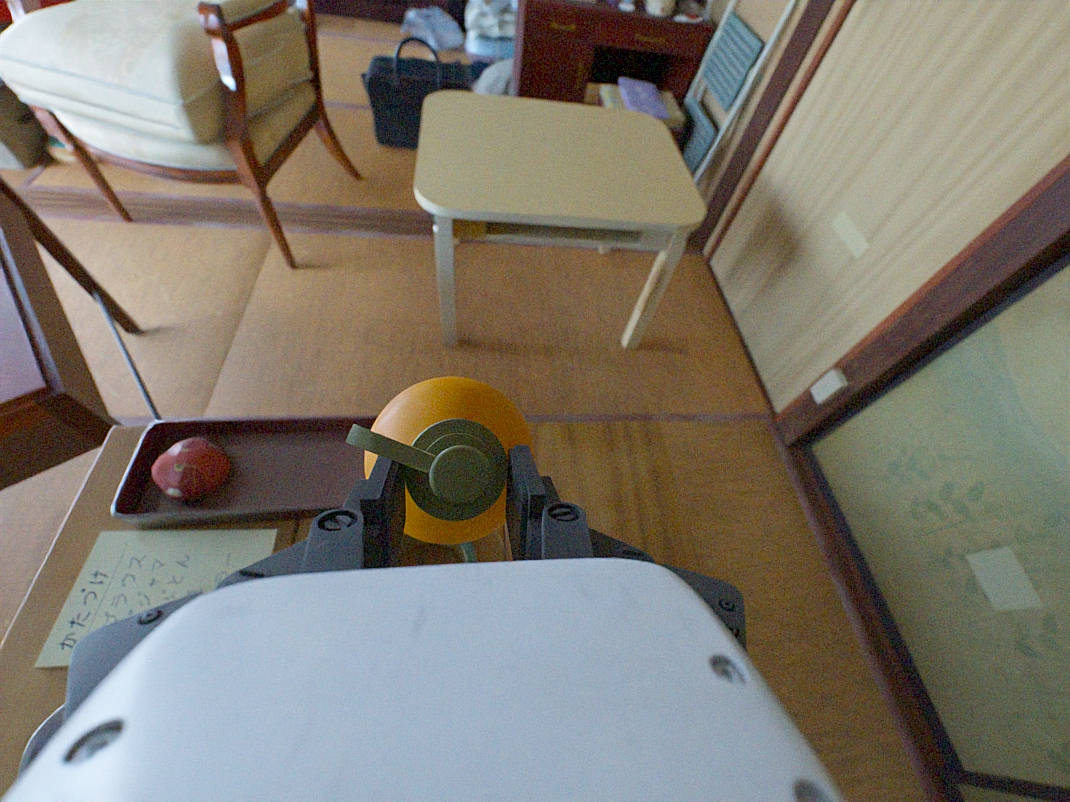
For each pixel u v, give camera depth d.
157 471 0.390
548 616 0.072
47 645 0.340
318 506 0.400
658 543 0.456
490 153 1.168
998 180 0.855
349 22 2.775
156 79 1.066
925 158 0.992
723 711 0.059
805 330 1.349
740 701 0.061
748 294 1.627
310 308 1.461
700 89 1.888
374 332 1.442
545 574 0.085
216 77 1.146
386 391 1.324
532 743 0.051
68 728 0.053
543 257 1.769
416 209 1.827
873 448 1.167
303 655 0.062
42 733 0.290
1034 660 0.834
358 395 1.303
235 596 0.075
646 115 1.425
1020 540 0.855
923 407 1.038
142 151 1.189
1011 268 0.822
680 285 1.789
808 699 1.023
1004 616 0.881
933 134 0.975
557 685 0.059
